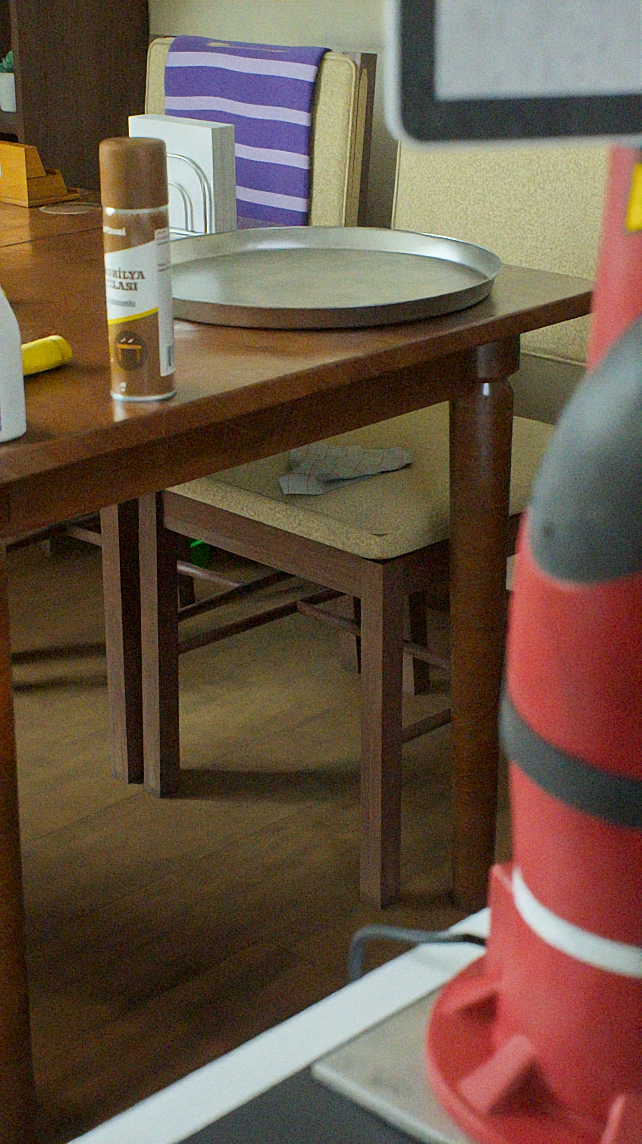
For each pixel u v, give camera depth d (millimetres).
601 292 744
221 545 2470
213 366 1813
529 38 676
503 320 1988
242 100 2871
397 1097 842
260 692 2995
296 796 2677
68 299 2071
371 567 2269
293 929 2358
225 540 2462
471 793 2325
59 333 1935
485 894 2379
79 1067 2103
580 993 795
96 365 1821
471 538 2210
